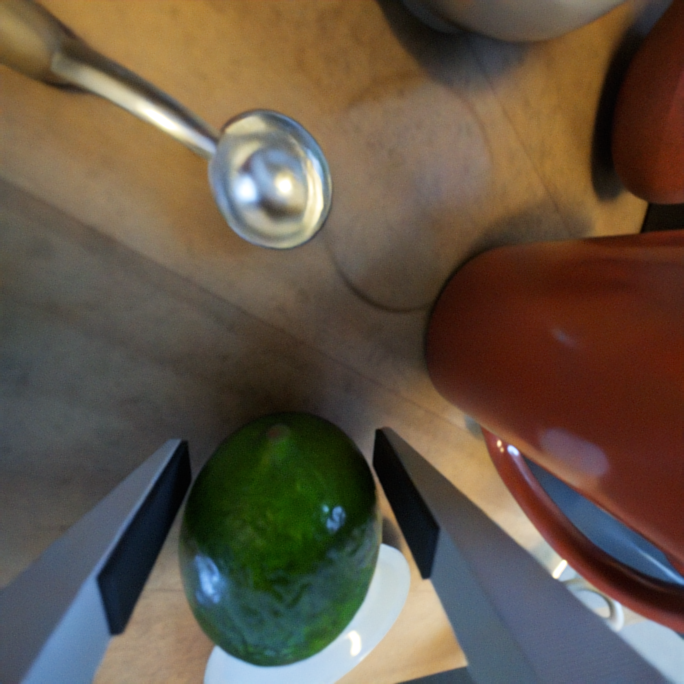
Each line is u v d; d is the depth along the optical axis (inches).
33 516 2.94
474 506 2.03
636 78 3.68
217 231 2.81
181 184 2.58
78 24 2.06
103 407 2.89
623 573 3.14
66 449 2.87
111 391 2.87
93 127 2.25
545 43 3.60
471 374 3.40
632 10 3.97
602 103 4.29
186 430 3.30
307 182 2.80
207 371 3.19
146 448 3.18
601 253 2.62
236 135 2.32
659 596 2.81
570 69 3.87
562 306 2.55
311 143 2.46
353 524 2.13
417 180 3.48
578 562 3.41
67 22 2.04
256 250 3.00
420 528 2.02
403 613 6.77
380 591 5.45
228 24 2.37
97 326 2.66
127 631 3.83
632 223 5.55
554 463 2.74
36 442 2.75
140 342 2.84
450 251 4.01
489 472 6.33
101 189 2.38
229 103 2.54
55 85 2.10
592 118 4.30
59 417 2.76
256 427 2.61
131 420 3.03
